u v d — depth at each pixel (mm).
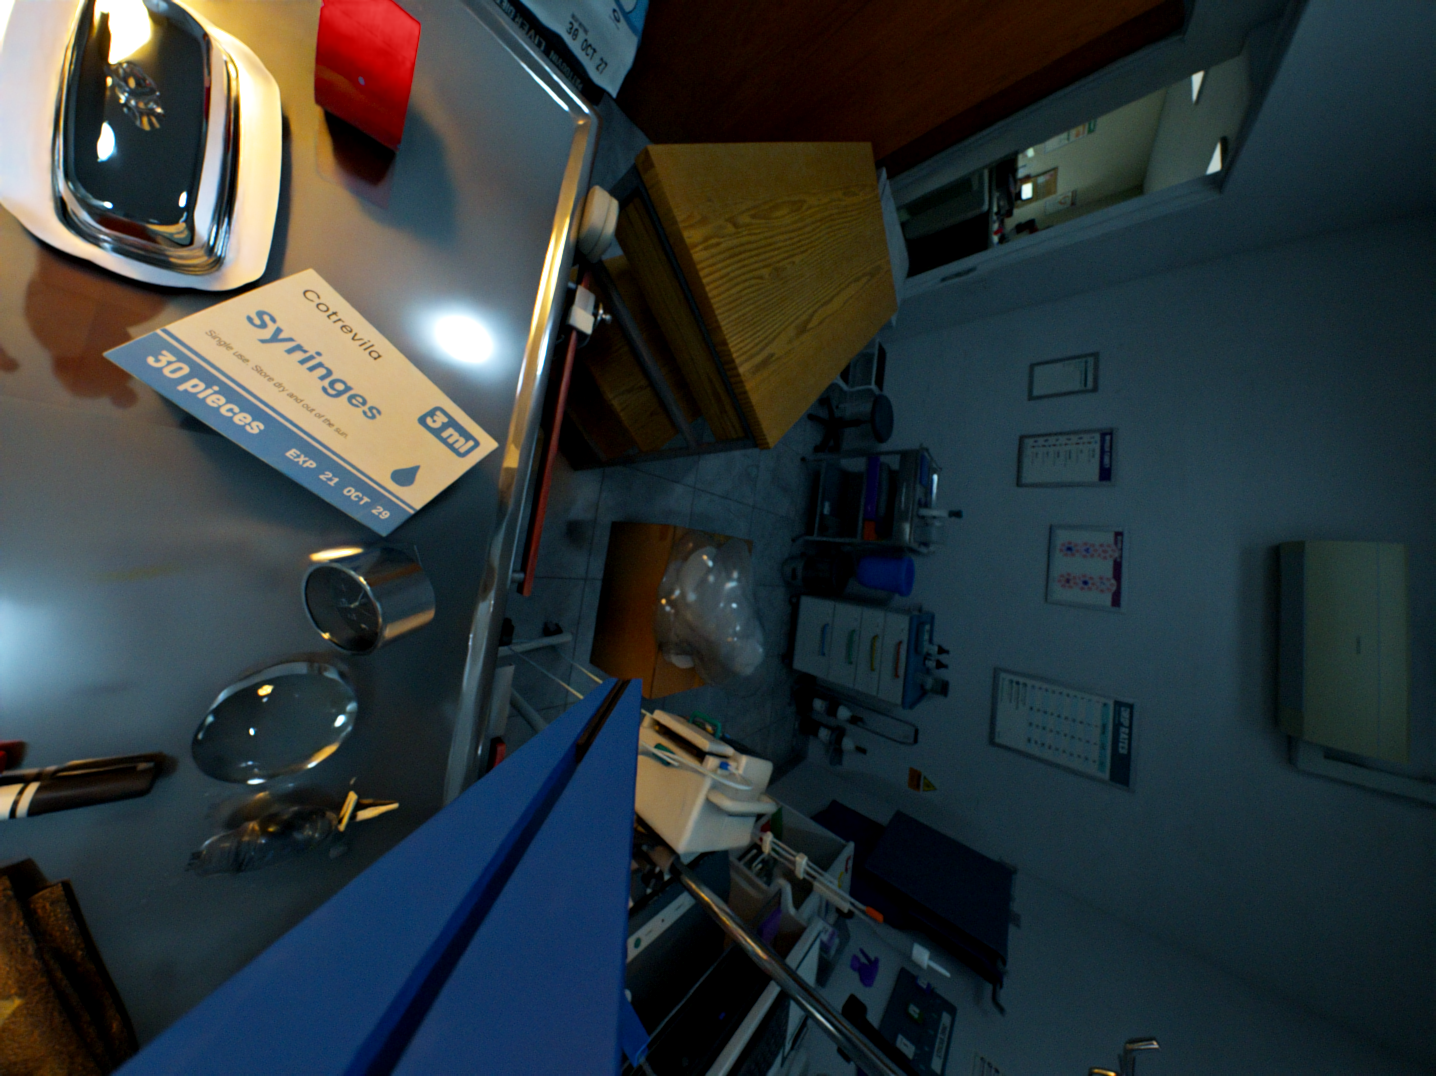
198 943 239
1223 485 1695
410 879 51
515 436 389
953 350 2579
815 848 1639
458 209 339
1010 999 1296
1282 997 1376
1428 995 1183
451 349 343
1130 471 1911
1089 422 2047
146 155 187
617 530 1454
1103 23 1040
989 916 1382
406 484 265
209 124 206
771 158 697
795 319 796
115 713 213
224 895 248
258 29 236
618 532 1447
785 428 788
